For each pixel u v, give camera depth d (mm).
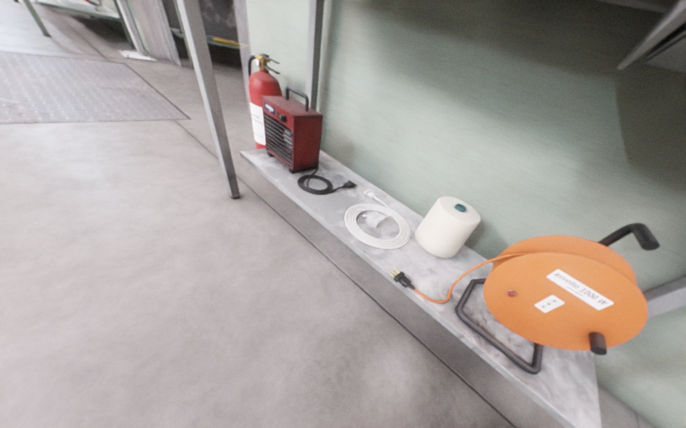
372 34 724
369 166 983
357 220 749
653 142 460
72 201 749
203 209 875
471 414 590
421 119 745
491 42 550
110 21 2443
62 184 789
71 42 1847
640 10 404
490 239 777
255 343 581
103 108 1229
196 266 694
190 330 564
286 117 720
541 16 481
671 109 429
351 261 877
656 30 237
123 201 803
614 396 741
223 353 547
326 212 738
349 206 798
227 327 591
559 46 483
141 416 437
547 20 478
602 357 713
